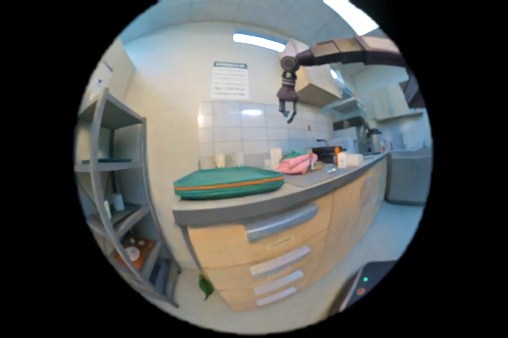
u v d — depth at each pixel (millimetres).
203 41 726
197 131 733
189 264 619
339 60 239
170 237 609
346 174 328
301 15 628
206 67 750
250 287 222
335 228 350
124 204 397
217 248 206
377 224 666
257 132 865
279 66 984
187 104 709
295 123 986
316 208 258
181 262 596
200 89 739
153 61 565
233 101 820
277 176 260
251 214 212
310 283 332
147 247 368
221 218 193
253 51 896
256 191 256
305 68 703
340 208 355
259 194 256
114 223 169
